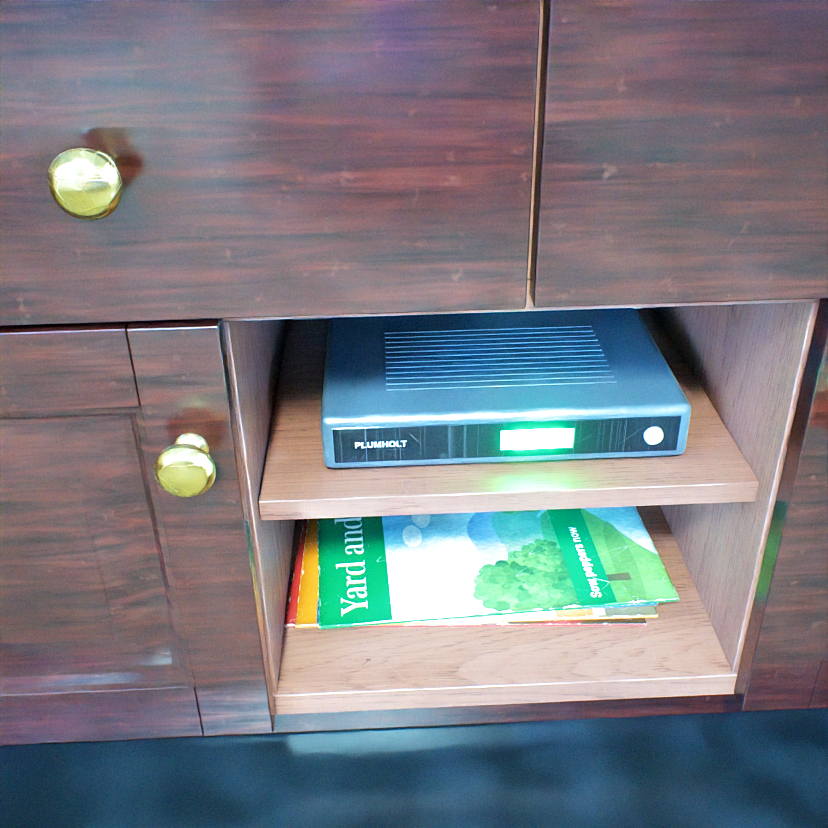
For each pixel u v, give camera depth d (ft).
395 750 2.421
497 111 1.529
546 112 1.534
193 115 1.512
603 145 1.565
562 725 2.480
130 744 2.449
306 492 2.093
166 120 1.514
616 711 2.483
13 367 1.727
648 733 2.454
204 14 1.436
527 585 2.530
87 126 1.513
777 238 1.663
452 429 2.091
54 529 1.923
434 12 1.449
